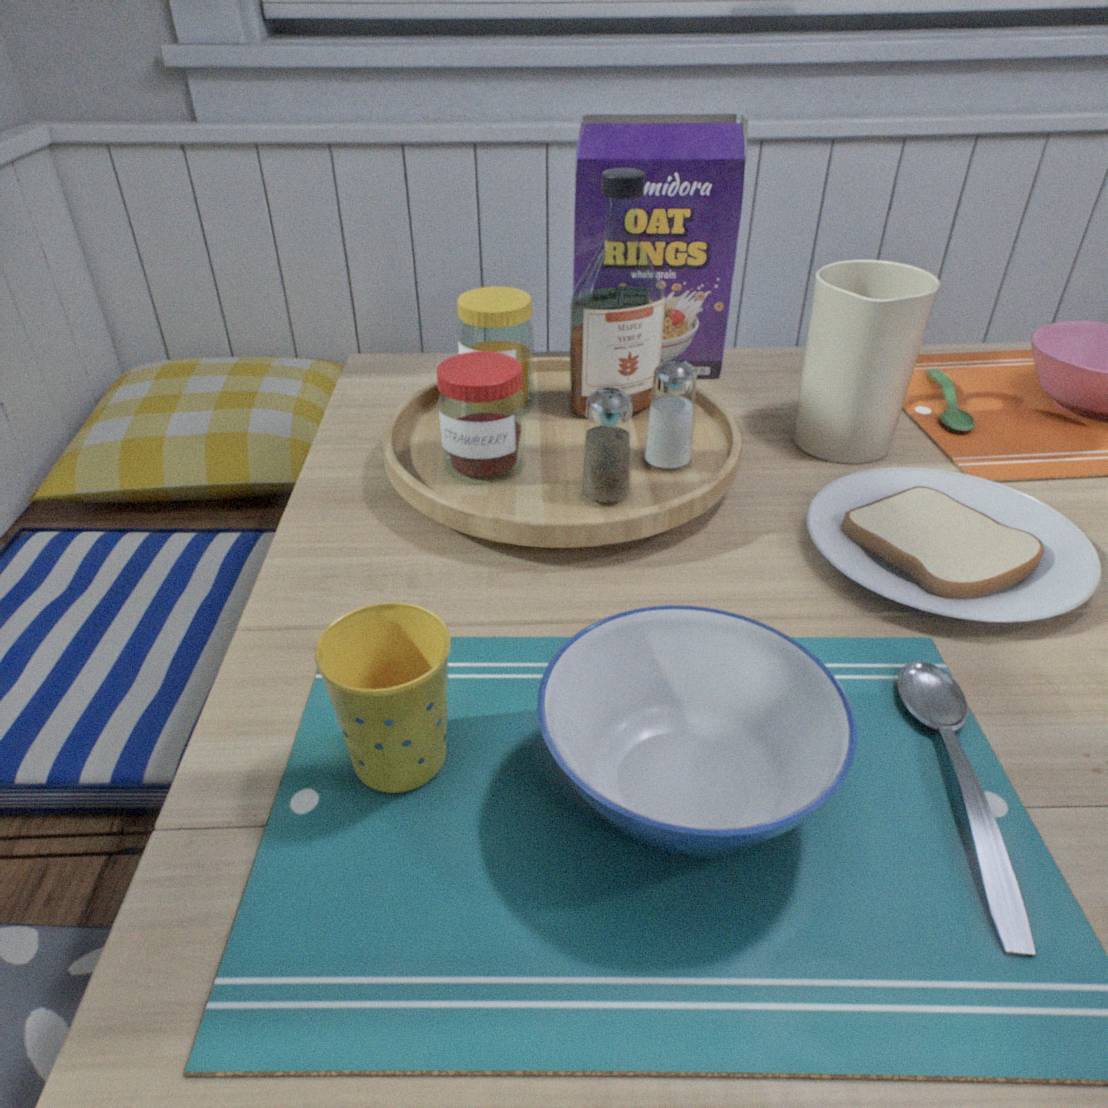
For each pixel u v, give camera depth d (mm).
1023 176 1379
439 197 1369
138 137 1296
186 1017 374
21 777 782
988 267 1461
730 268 841
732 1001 374
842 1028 365
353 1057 357
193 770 483
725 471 669
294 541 667
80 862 760
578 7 1271
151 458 1172
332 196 1364
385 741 435
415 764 454
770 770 458
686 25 1361
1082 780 476
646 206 810
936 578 584
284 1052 358
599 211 815
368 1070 353
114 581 1010
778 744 460
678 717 492
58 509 1229
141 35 1260
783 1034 363
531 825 448
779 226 1411
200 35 1245
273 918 407
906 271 734
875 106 1324
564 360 850
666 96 1307
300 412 1255
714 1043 360
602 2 1270
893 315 675
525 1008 372
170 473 1174
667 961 389
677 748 479
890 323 679
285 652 563
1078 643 568
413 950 393
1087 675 543
